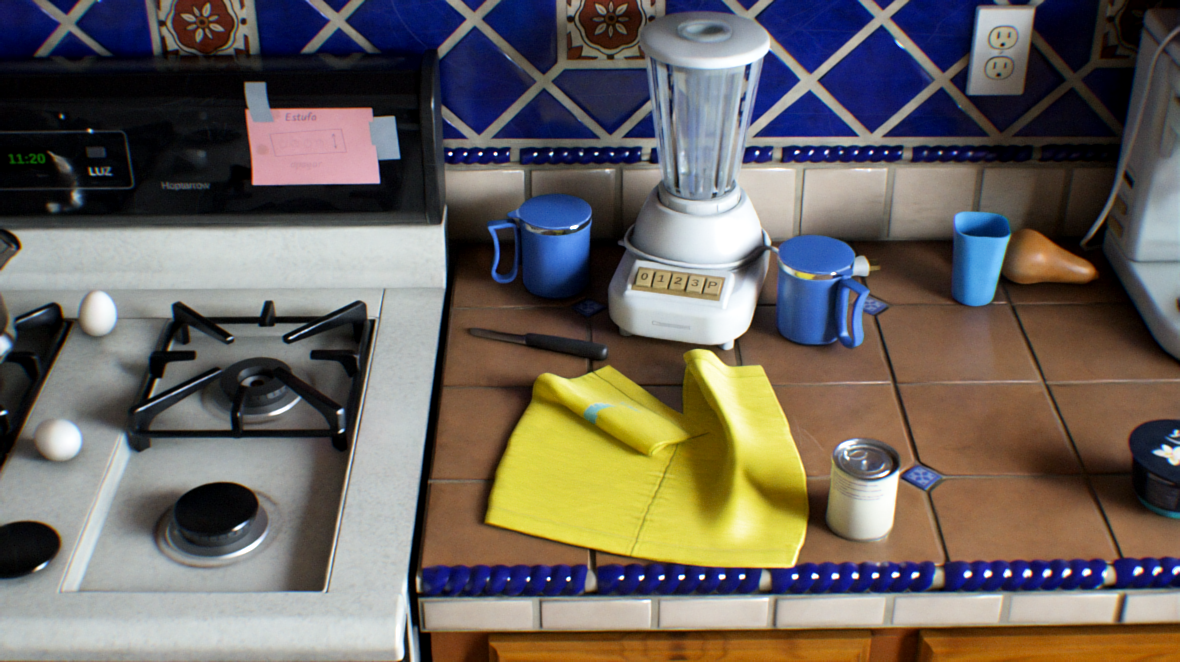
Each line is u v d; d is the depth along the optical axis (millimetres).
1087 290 1947
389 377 1800
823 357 1823
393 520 1585
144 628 1460
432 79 1837
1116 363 1810
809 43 1911
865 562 1517
